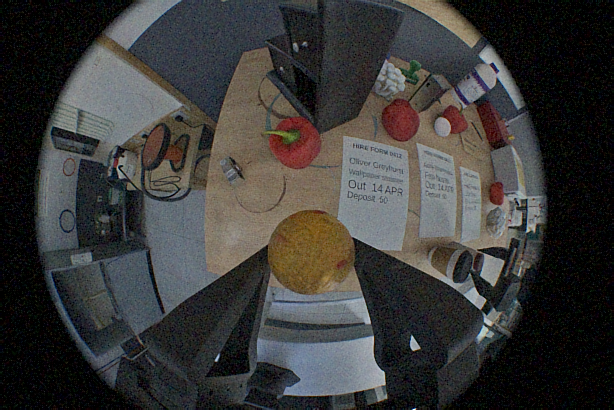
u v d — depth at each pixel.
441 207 0.209
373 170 0.236
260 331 0.296
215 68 0.343
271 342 0.259
